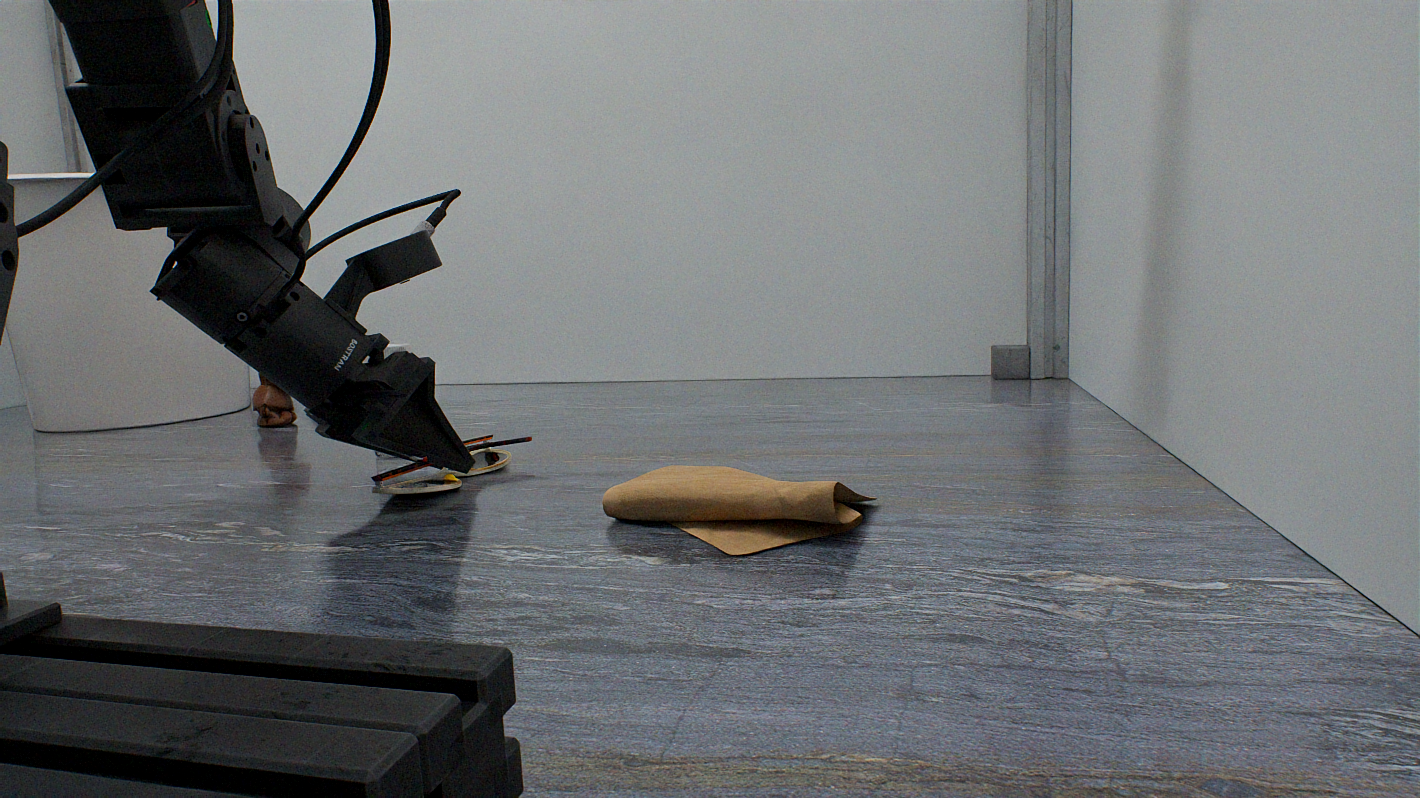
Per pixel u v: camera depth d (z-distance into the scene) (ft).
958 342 3.226
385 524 1.531
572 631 1.016
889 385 3.069
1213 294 1.511
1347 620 0.942
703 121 3.348
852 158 3.226
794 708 0.810
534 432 2.433
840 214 3.267
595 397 3.130
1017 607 1.023
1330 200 1.074
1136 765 0.691
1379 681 0.806
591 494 1.678
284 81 3.790
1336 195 1.058
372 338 1.690
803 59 3.219
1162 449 1.830
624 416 2.647
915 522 1.388
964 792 0.667
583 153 3.490
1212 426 1.526
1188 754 0.703
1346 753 0.693
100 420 2.873
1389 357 0.943
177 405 2.984
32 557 1.430
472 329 3.734
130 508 1.746
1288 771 0.673
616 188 3.476
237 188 1.431
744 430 2.303
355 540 1.439
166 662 0.701
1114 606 1.012
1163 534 1.267
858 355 3.328
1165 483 1.553
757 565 1.217
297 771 0.515
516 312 3.669
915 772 0.697
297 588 1.213
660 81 3.367
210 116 1.350
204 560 1.367
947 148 3.136
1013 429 2.134
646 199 3.451
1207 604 1.004
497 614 1.080
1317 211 1.109
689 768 0.718
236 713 0.590
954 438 2.057
